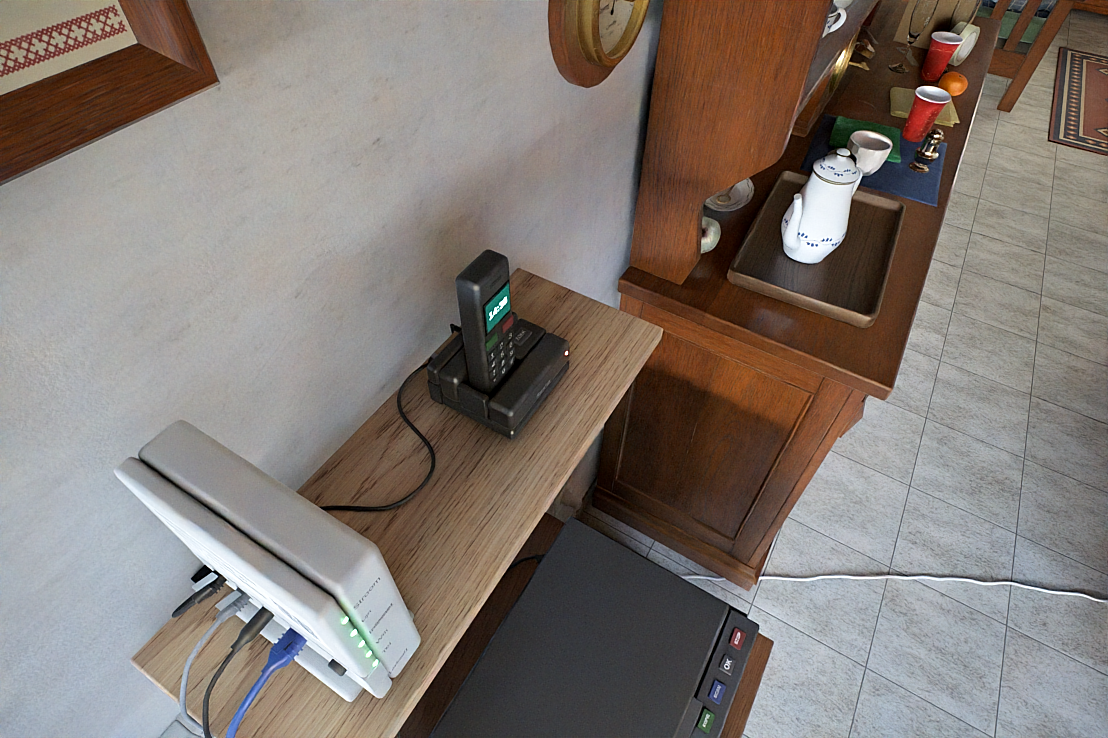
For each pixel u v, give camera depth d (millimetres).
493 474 567
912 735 1465
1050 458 1986
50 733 456
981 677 1552
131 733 531
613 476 1693
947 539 1795
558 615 877
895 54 1847
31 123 283
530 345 611
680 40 855
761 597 1673
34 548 387
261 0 372
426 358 707
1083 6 4486
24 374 341
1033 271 2601
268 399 512
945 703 1512
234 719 398
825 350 1046
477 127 614
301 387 542
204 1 344
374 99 481
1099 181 3071
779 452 1279
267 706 440
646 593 900
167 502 351
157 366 410
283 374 516
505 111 645
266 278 460
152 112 324
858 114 1596
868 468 1947
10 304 321
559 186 828
